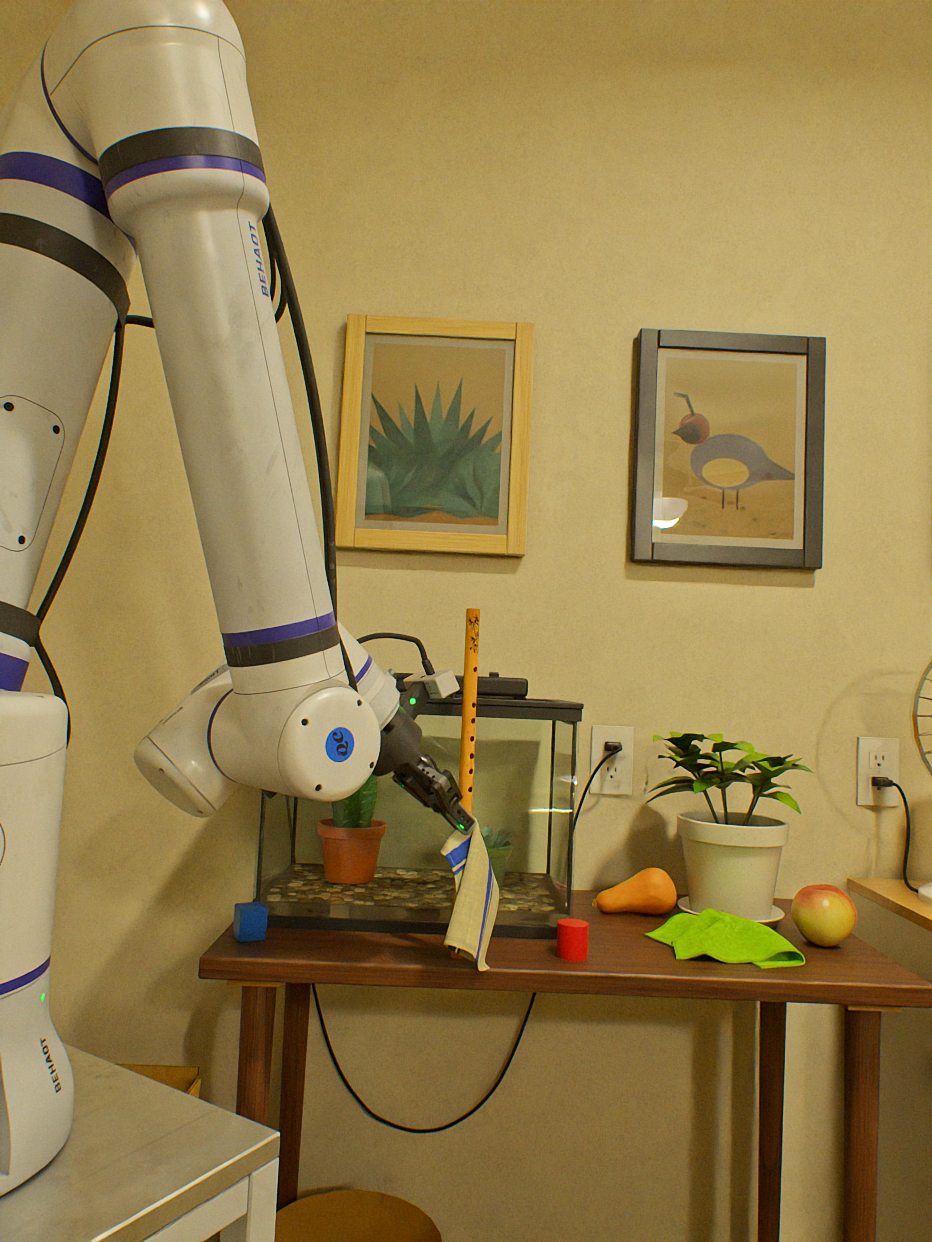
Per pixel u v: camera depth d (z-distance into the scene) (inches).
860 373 60.52
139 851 57.58
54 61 27.53
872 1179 41.56
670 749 52.62
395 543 58.07
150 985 57.01
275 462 28.38
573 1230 56.39
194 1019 56.91
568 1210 56.47
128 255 31.15
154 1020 56.87
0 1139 20.26
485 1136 56.70
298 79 61.32
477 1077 56.94
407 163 61.03
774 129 61.61
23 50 61.15
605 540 59.45
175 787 32.66
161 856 57.58
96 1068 26.42
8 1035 20.83
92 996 56.91
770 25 62.13
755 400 59.36
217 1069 56.72
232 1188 21.85
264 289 28.57
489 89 61.49
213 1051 56.79
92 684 58.26
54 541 58.87
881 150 61.63
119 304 31.25
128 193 26.52
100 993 56.93
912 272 61.06
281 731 28.57
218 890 57.49
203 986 57.06
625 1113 56.93
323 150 61.00
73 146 29.12
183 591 58.78
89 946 57.12
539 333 60.36
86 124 28.01
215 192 26.77
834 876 58.17
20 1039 21.17
